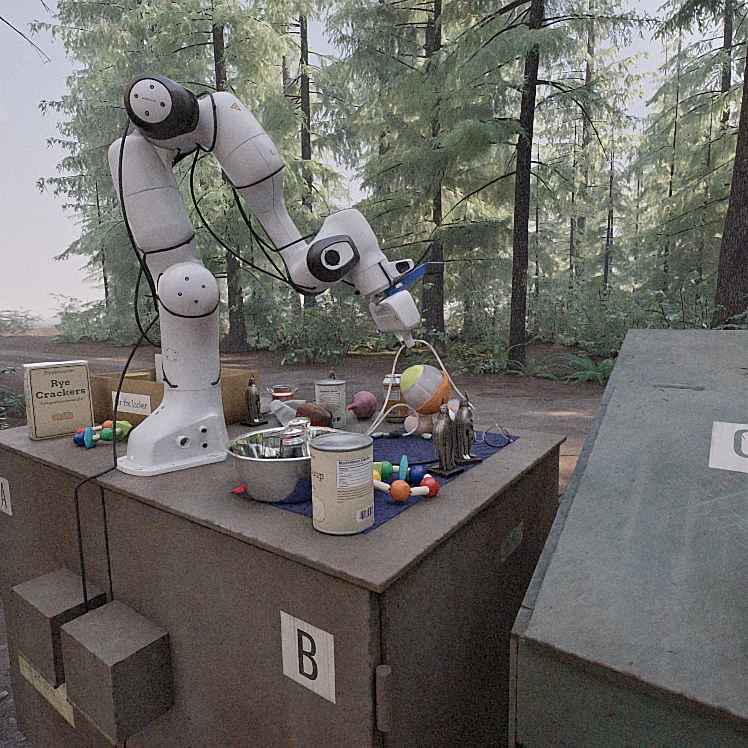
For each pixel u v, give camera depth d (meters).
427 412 1.101
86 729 1.064
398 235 15.537
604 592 0.514
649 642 0.460
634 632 0.471
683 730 0.439
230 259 15.284
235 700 0.726
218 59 14.033
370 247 1.028
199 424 0.977
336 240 0.985
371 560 0.585
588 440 0.758
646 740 0.458
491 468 0.910
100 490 0.904
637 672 0.441
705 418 0.700
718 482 0.598
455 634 0.726
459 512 0.717
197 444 0.977
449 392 1.102
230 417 1.300
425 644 0.651
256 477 0.746
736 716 0.397
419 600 0.631
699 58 18.325
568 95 7.822
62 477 0.993
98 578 0.948
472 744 0.803
